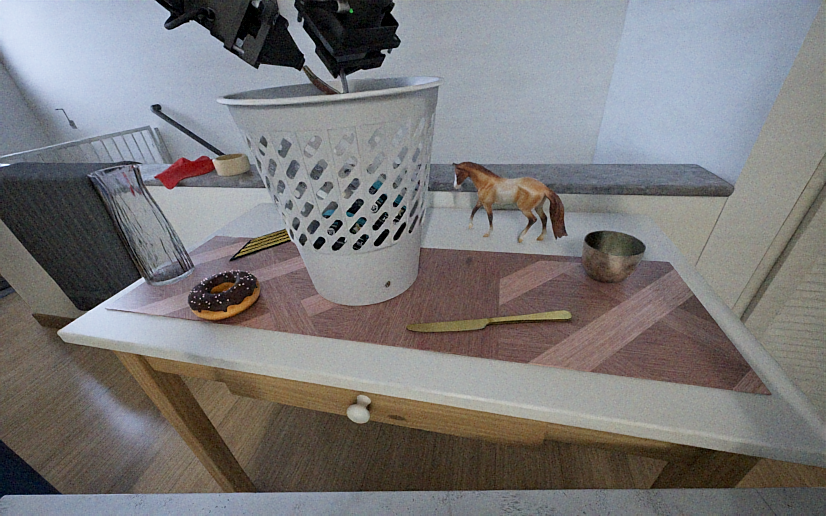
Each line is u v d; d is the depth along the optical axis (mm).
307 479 1009
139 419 1224
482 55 1578
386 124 358
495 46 1548
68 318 1635
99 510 335
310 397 498
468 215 789
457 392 380
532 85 1598
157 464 1078
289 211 885
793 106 603
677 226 760
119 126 2268
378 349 444
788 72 580
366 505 323
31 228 1286
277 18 407
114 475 1057
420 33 1587
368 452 1067
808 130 616
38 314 1681
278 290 571
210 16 339
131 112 2187
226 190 997
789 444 310
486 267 590
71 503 342
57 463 1103
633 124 1230
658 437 339
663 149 996
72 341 523
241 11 341
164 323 520
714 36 793
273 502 331
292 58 381
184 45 1872
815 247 700
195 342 479
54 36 2021
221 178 981
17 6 1971
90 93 2179
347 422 1160
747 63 679
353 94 320
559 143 1707
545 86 1588
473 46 1567
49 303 1610
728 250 763
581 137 1670
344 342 459
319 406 507
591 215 747
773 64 614
